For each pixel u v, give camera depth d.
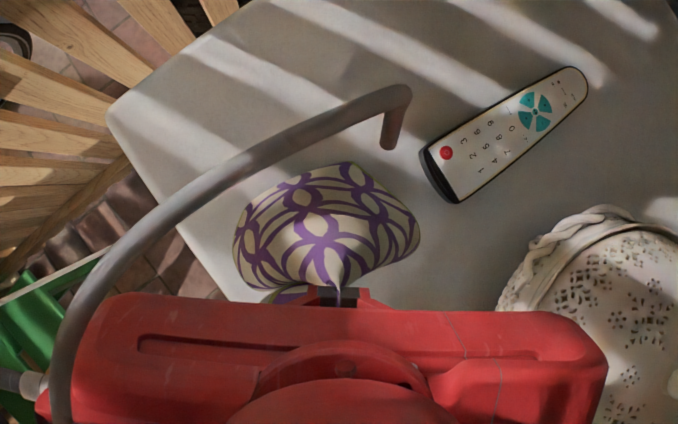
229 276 0.466
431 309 0.480
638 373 0.295
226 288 0.468
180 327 0.181
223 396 0.142
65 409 0.078
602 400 0.304
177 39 0.704
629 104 0.486
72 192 1.022
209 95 0.458
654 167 0.491
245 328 0.185
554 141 0.481
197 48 0.455
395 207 0.418
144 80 0.456
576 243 0.372
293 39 0.461
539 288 0.364
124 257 0.077
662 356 0.294
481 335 0.187
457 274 0.480
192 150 0.459
